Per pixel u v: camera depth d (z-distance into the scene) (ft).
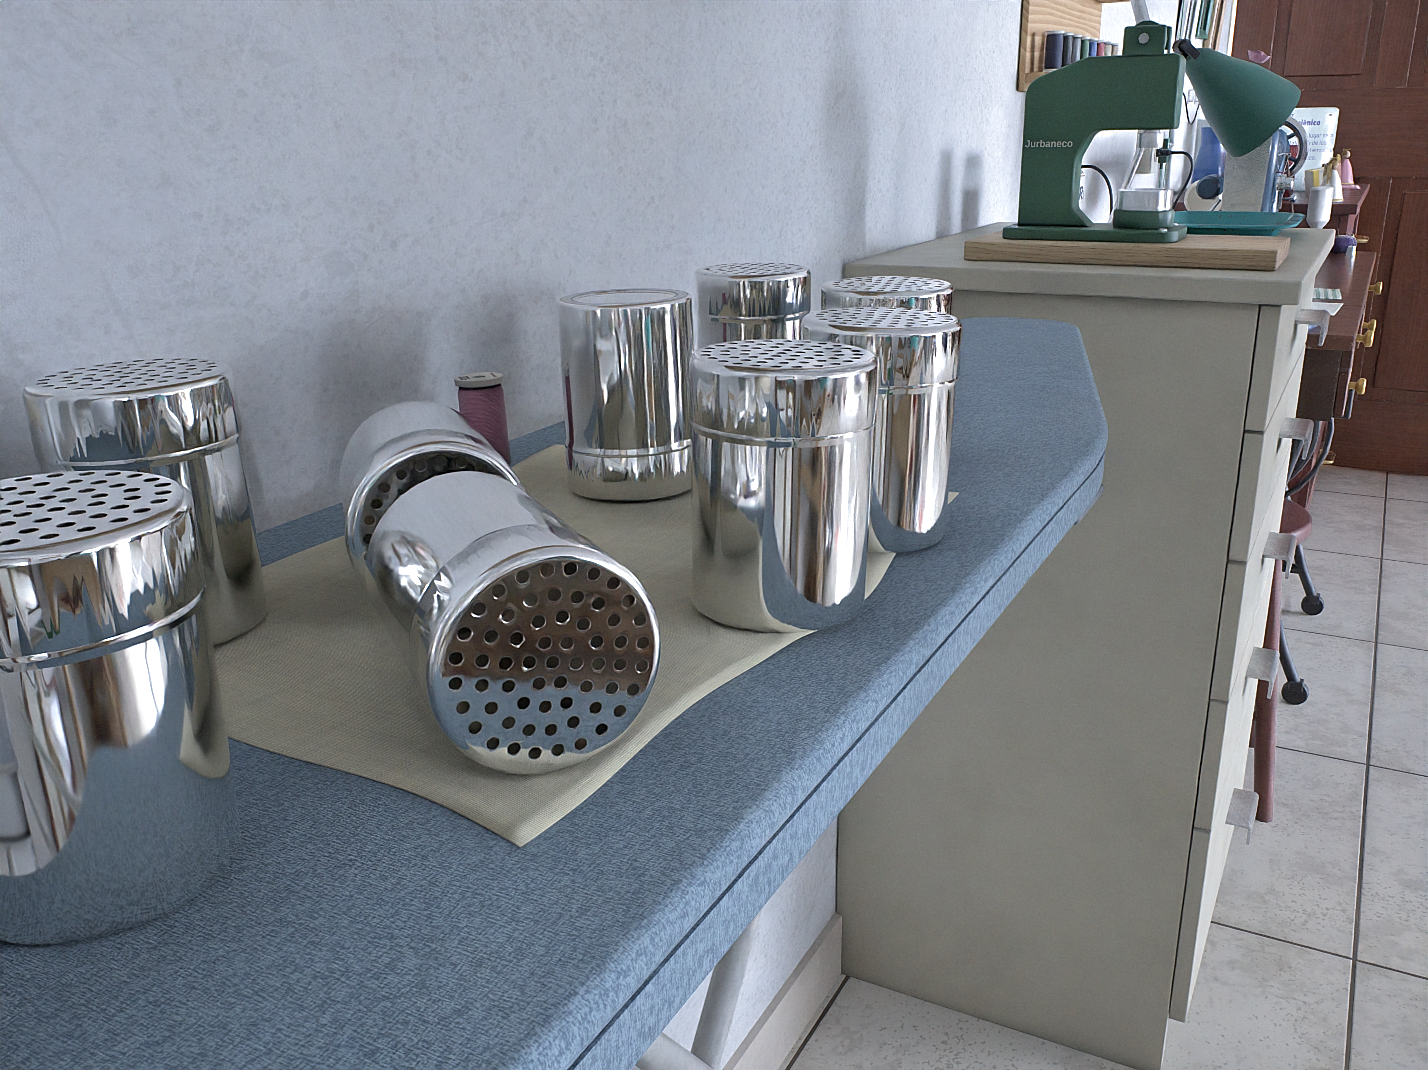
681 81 3.106
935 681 1.550
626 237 2.984
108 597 0.883
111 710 0.906
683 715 1.293
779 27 3.535
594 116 2.796
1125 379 3.897
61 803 0.905
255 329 2.036
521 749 1.148
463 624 1.086
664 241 3.143
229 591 1.478
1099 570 4.122
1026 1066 4.652
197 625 0.975
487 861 1.043
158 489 0.979
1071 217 4.152
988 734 4.505
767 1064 4.555
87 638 0.879
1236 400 3.758
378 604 1.299
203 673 0.985
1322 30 11.343
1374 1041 4.744
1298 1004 4.949
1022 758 4.468
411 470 1.466
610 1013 0.899
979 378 2.939
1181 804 4.228
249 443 2.059
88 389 1.358
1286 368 4.252
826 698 1.325
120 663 0.903
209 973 0.910
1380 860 5.889
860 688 1.348
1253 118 5.620
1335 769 6.710
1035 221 4.212
